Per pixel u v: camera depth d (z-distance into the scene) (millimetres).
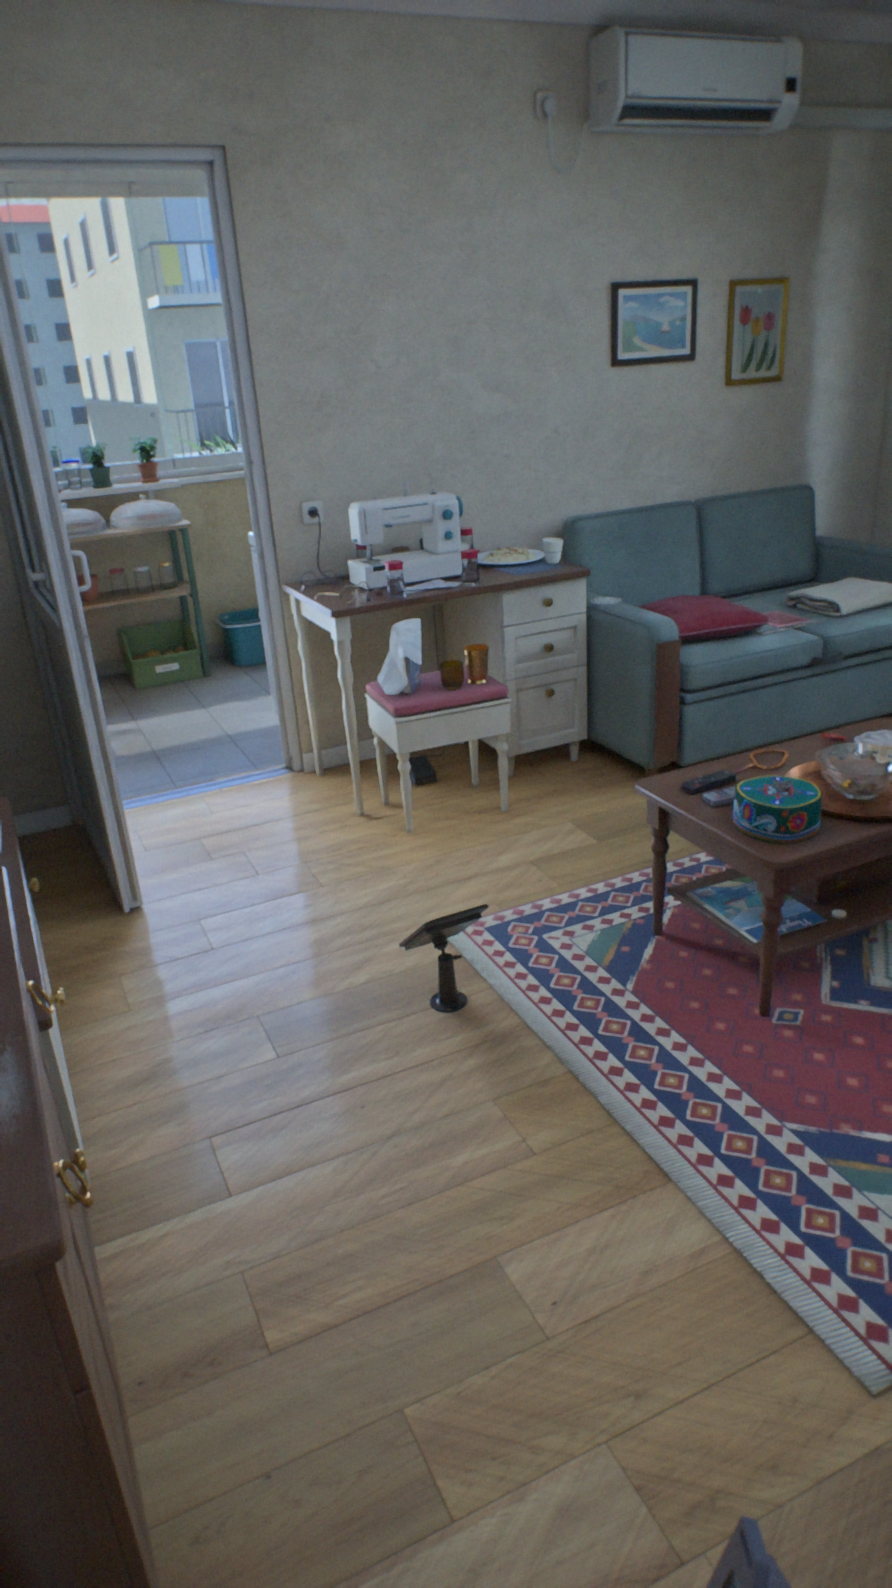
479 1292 1798
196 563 5611
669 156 3877
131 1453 1410
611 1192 1990
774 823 2277
